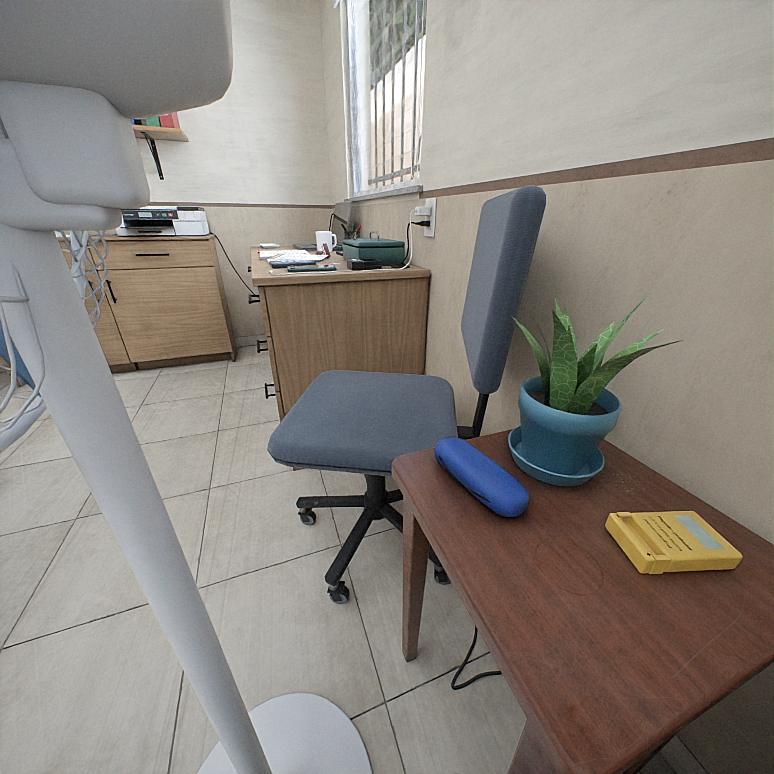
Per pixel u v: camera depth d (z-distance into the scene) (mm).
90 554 990
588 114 573
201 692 324
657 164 489
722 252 436
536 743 302
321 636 800
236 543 1027
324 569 952
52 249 163
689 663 292
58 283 166
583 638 309
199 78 146
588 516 436
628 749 244
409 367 1308
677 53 449
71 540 1032
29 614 839
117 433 203
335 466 686
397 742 640
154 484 236
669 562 359
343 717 658
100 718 666
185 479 1275
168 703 687
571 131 607
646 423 561
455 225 995
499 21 723
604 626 318
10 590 893
